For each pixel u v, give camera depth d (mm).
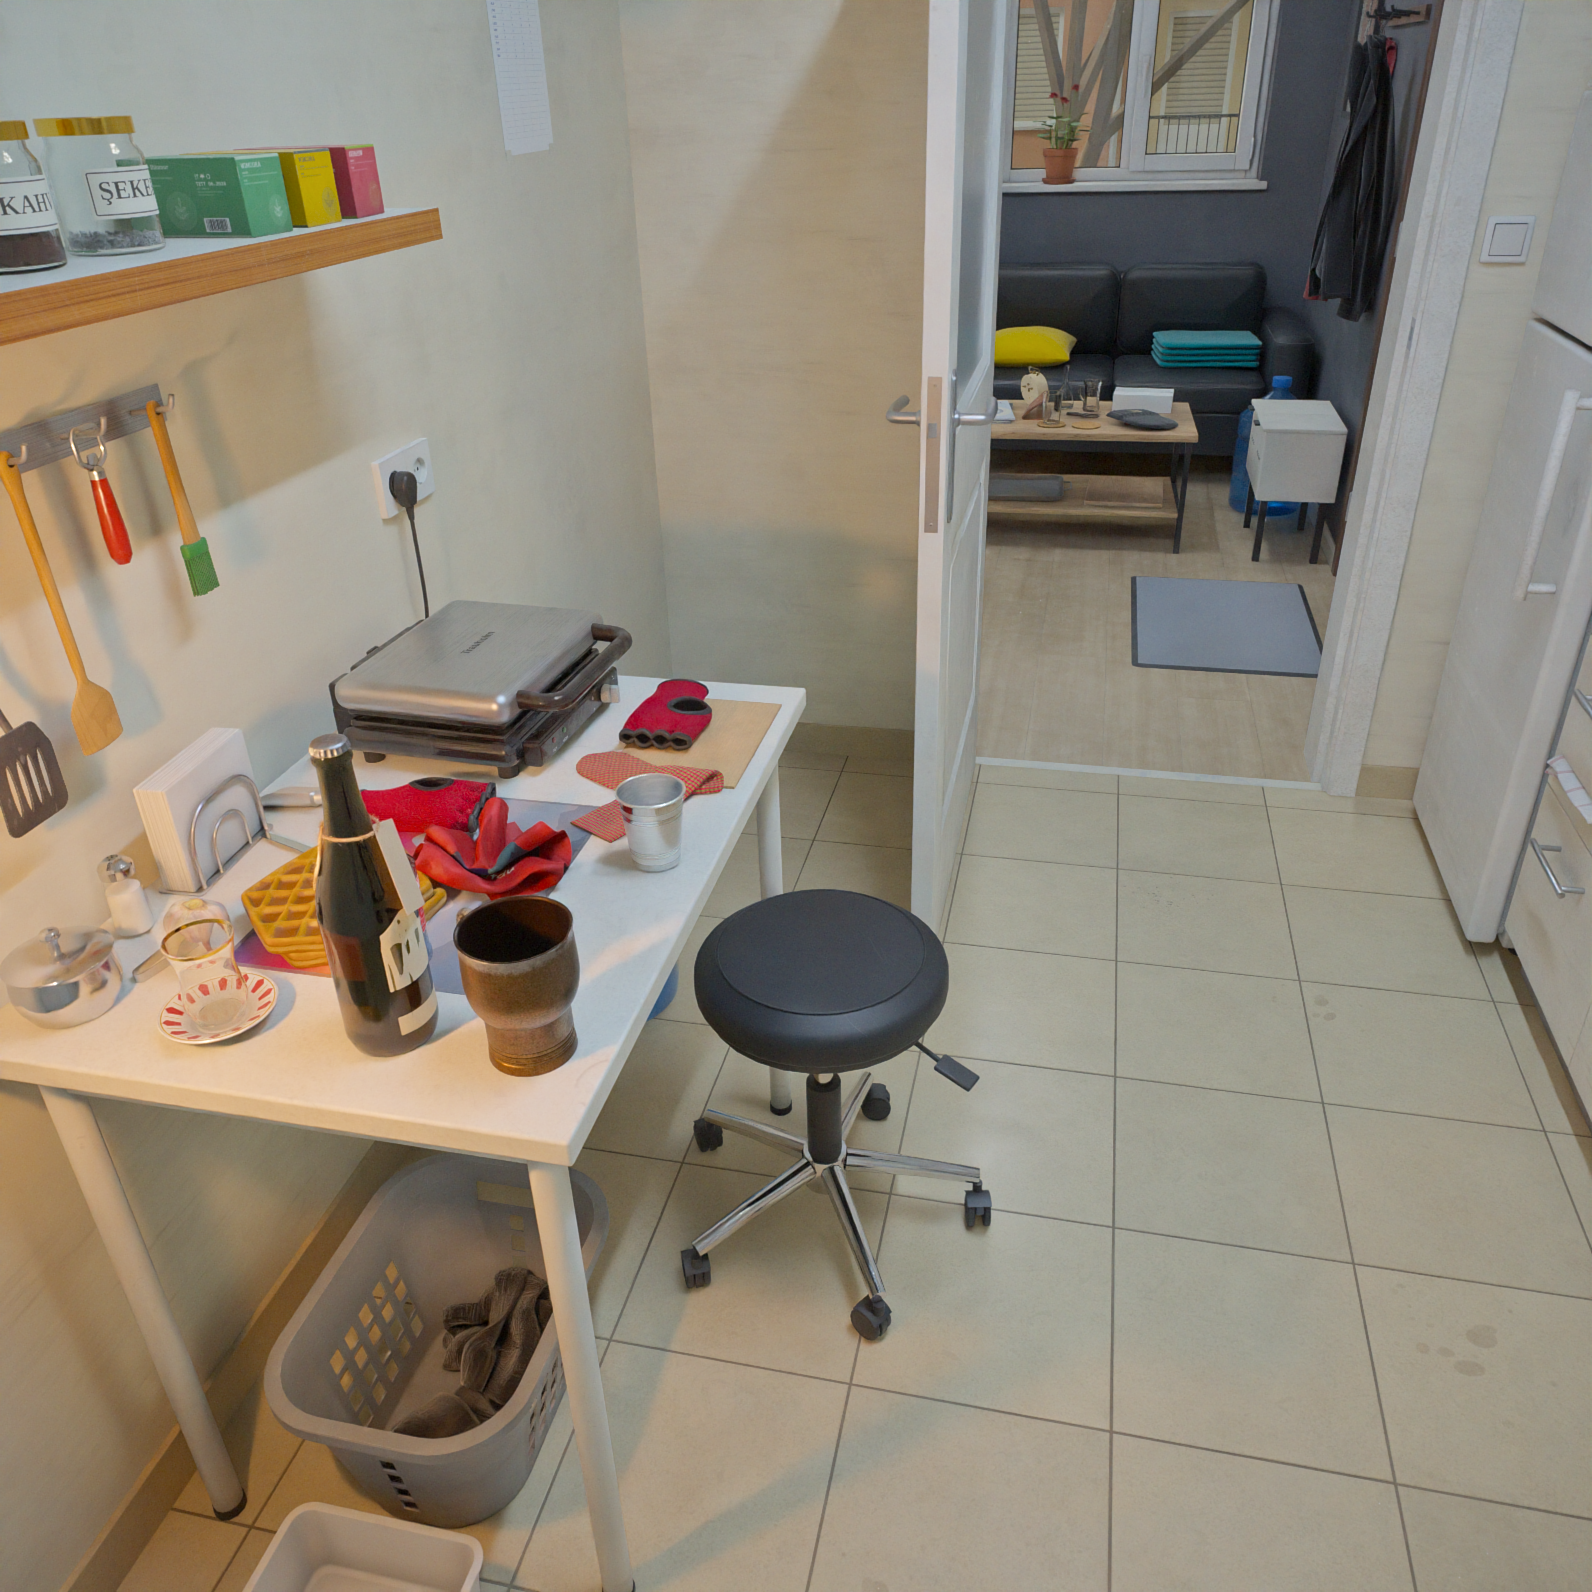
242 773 1437
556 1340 1465
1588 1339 1699
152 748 1422
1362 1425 1601
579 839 1445
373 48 1724
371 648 1712
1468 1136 2027
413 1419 1520
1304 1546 1472
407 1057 1128
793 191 2628
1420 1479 1538
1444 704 2675
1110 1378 1670
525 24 2150
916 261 2641
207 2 1407
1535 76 2265
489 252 2095
